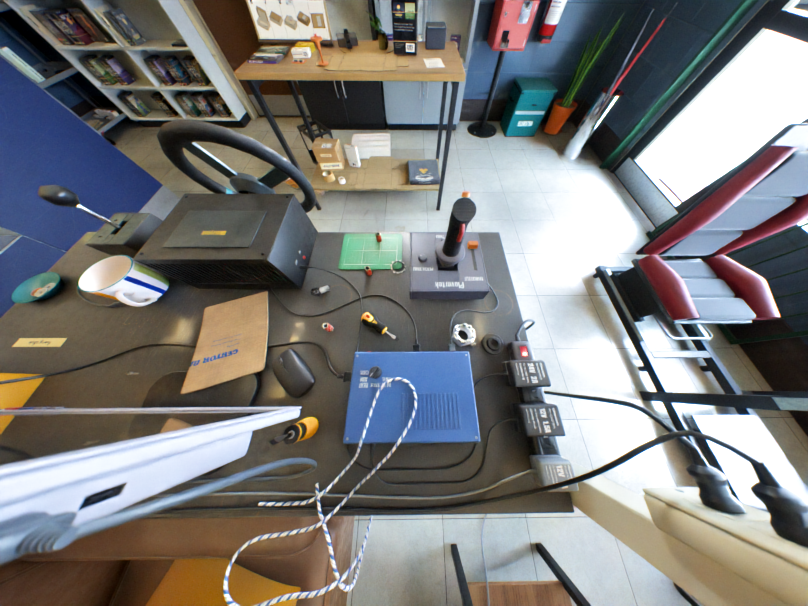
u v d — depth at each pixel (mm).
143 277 406
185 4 1614
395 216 1620
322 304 444
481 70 1974
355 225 1570
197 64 1842
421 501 298
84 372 376
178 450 137
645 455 920
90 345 399
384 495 299
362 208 1660
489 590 638
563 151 2025
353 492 295
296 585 458
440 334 415
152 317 427
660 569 196
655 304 1024
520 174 1889
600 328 1198
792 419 989
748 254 1123
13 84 877
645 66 1616
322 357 392
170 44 1717
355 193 1746
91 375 374
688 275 1015
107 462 105
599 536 799
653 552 202
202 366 366
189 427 164
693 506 173
